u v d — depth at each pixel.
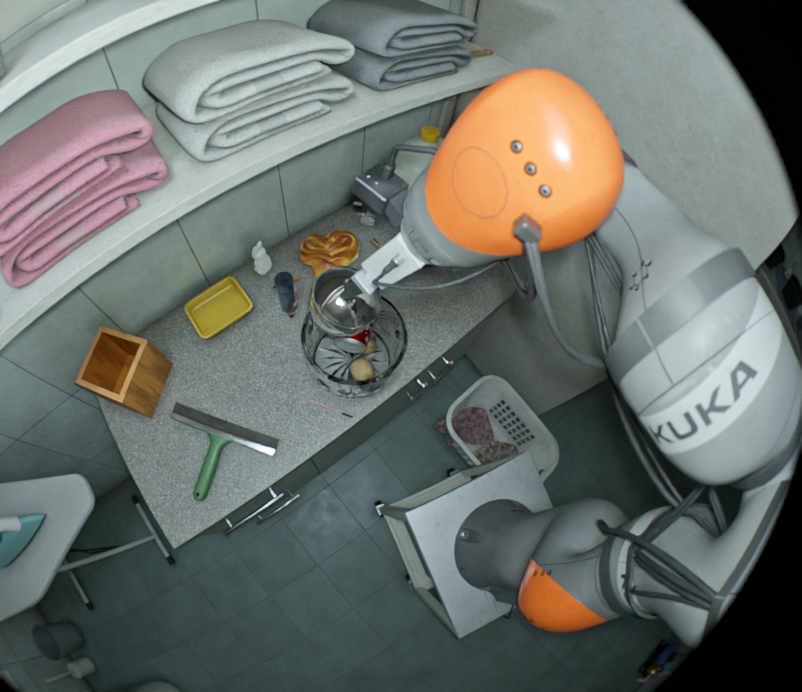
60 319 0.657
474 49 0.552
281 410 0.791
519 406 1.410
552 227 0.198
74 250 0.338
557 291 1.032
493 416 1.584
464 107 0.930
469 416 1.617
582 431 1.570
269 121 0.387
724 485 1.320
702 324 0.129
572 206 0.176
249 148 0.396
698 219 0.502
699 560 0.151
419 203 0.293
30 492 0.672
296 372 0.828
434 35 0.409
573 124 0.153
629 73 0.461
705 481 0.136
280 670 1.133
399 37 0.383
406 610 1.261
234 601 1.275
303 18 0.498
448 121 0.986
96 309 0.716
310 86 0.381
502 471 0.851
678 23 0.259
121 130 0.282
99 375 0.733
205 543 1.384
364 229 1.001
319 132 0.407
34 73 0.158
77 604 1.184
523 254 0.257
